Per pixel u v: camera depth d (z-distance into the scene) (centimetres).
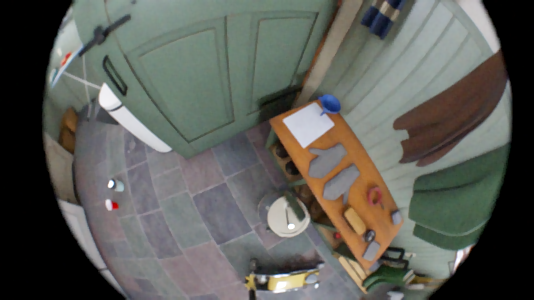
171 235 62.0
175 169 89.0
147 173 79.9
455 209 13.3
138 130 58.0
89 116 74.0
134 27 19.1
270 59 65.2
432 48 26.8
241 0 33.3
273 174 103.8
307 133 73.5
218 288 46.2
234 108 80.9
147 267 33.8
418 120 35.9
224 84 62.3
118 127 87.4
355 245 46.0
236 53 50.7
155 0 18.1
